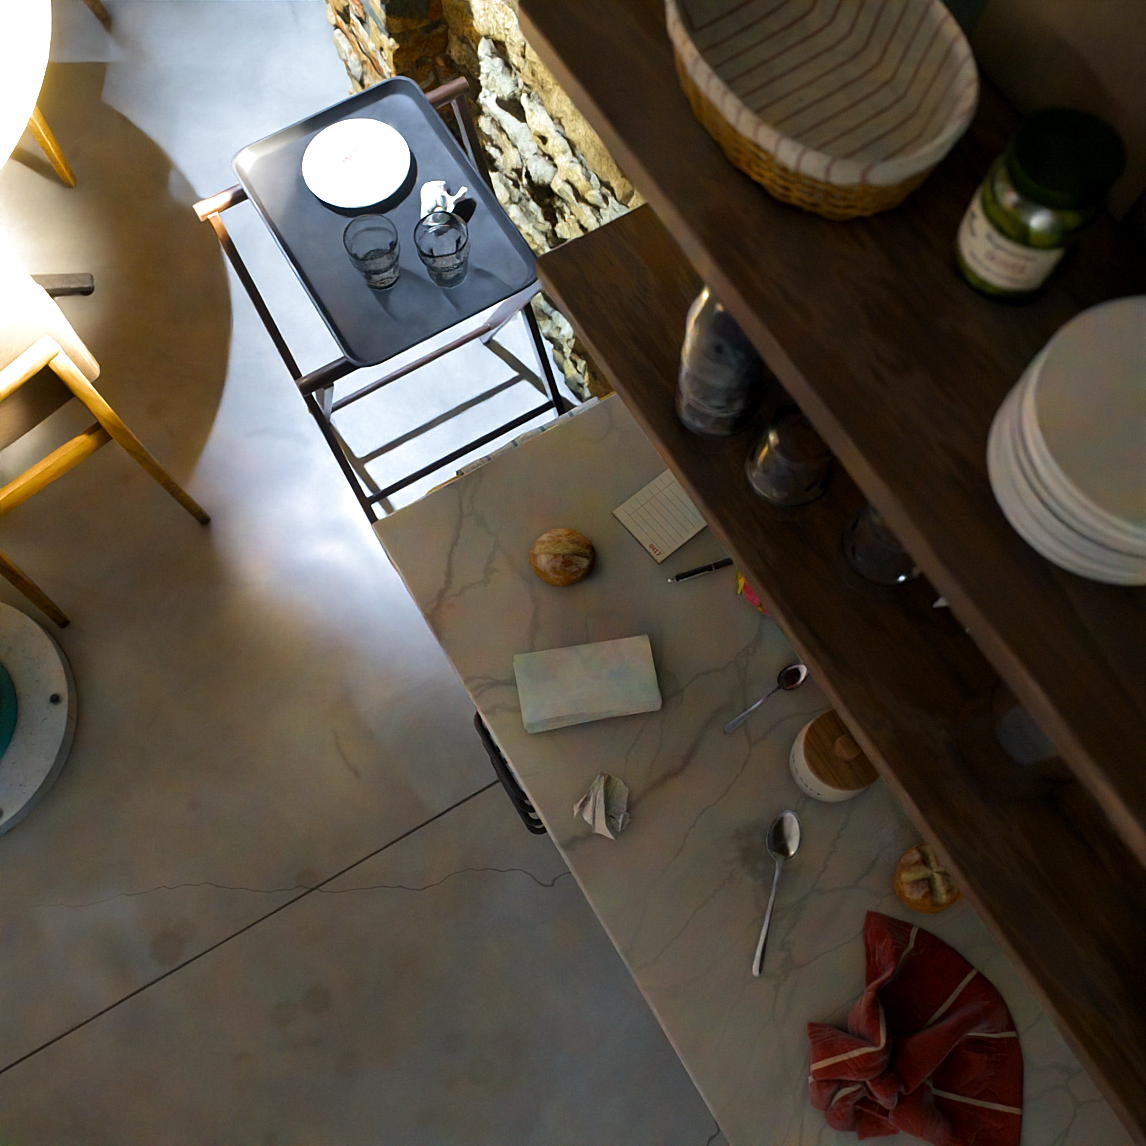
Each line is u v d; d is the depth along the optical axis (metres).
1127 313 0.642
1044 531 0.653
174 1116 2.089
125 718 2.333
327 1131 2.076
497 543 1.475
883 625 1.003
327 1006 2.145
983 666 0.989
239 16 2.925
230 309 2.642
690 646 1.425
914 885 1.281
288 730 2.318
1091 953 0.912
